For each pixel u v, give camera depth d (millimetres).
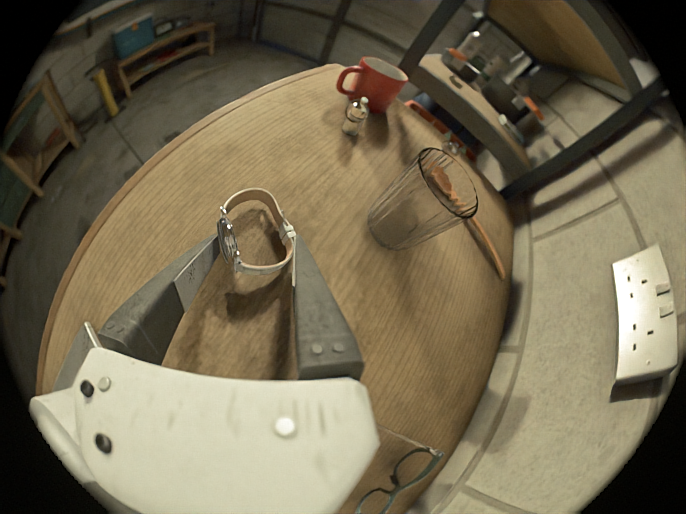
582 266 162
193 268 105
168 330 71
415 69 308
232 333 143
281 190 200
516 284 285
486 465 103
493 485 68
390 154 275
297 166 216
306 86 275
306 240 192
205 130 190
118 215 125
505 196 410
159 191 151
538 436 81
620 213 103
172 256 142
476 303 244
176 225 151
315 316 76
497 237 316
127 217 130
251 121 216
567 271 188
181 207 157
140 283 122
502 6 218
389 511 97
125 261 119
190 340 127
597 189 160
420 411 168
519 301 258
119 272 113
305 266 115
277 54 1691
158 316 64
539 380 139
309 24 1379
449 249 254
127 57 520
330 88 293
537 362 160
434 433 161
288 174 209
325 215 207
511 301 275
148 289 68
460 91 318
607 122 101
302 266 114
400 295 207
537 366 156
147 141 897
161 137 948
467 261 261
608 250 119
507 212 370
